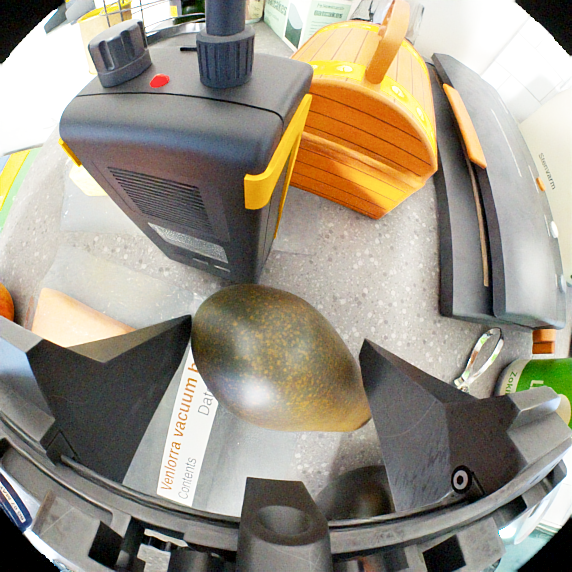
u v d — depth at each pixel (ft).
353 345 0.525
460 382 0.534
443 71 0.611
